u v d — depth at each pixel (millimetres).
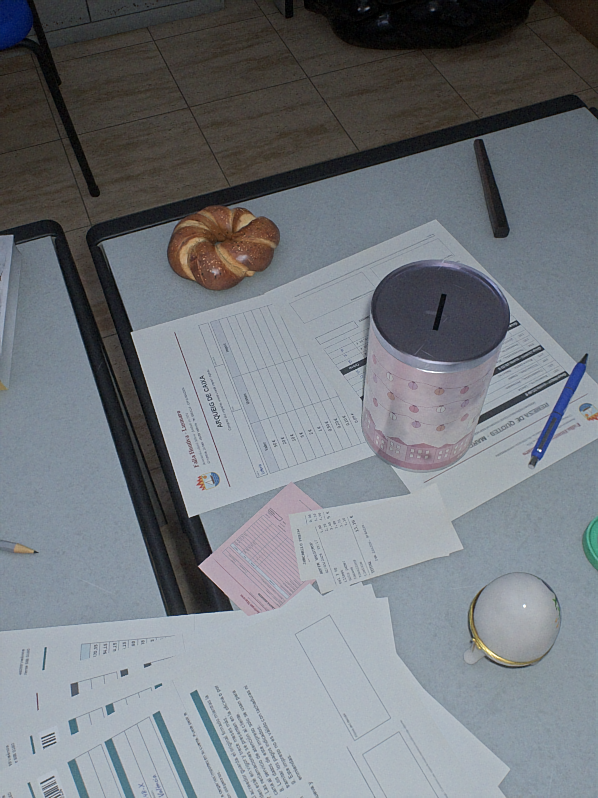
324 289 781
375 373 591
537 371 720
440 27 2202
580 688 559
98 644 581
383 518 635
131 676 564
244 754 533
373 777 524
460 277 583
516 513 639
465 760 531
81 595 603
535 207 847
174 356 735
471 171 882
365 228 831
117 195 1966
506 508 641
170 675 564
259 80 2240
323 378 719
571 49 2310
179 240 776
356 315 761
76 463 671
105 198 1960
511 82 2220
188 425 691
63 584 609
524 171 881
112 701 555
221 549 622
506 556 617
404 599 598
